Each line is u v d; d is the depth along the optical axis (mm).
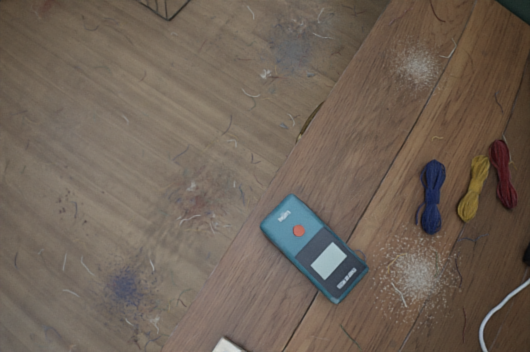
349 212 550
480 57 622
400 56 616
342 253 504
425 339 508
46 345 1265
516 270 533
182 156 1452
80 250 1356
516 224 551
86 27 1582
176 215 1396
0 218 1373
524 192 564
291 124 1497
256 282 522
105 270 1341
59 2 1614
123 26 1586
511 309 519
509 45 633
